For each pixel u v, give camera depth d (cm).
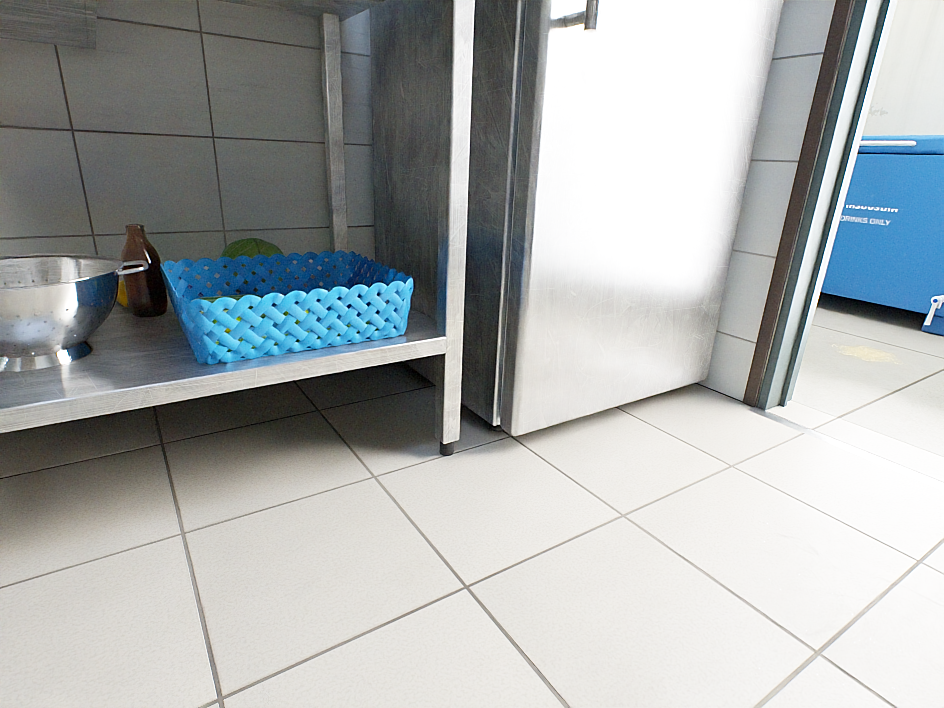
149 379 71.1
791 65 110.5
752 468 102.1
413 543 78.6
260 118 121.0
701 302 120.6
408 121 115.2
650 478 97.4
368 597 68.7
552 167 86.4
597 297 101.5
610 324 105.9
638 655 62.2
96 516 81.5
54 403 64.3
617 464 101.5
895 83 239.7
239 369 75.5
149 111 109.7
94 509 83.0
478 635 63.9
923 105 232.8
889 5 100.7
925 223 188.2
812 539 83.1
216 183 120.2
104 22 101.8
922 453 110.2
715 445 110.0
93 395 66.3
